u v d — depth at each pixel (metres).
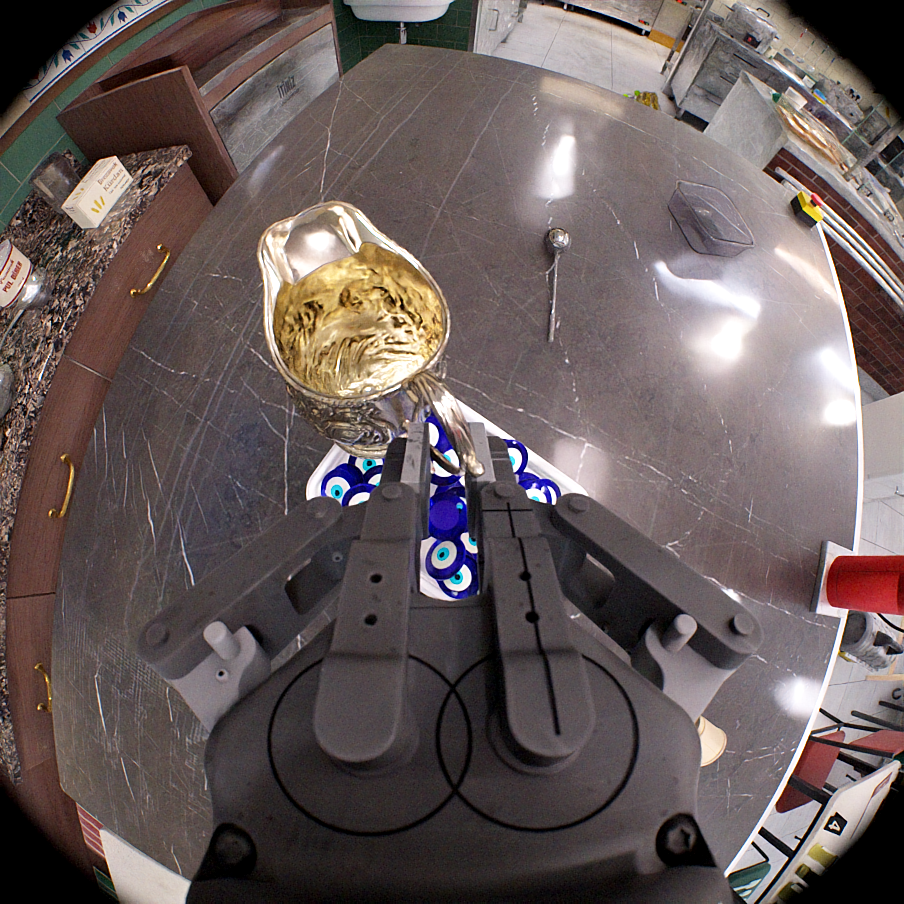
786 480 0.432
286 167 0.486
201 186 0.605
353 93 0.541
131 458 0.385
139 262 0.498
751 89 0.759
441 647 0.059
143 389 0.403
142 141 0.445
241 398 0.409
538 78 0.589
